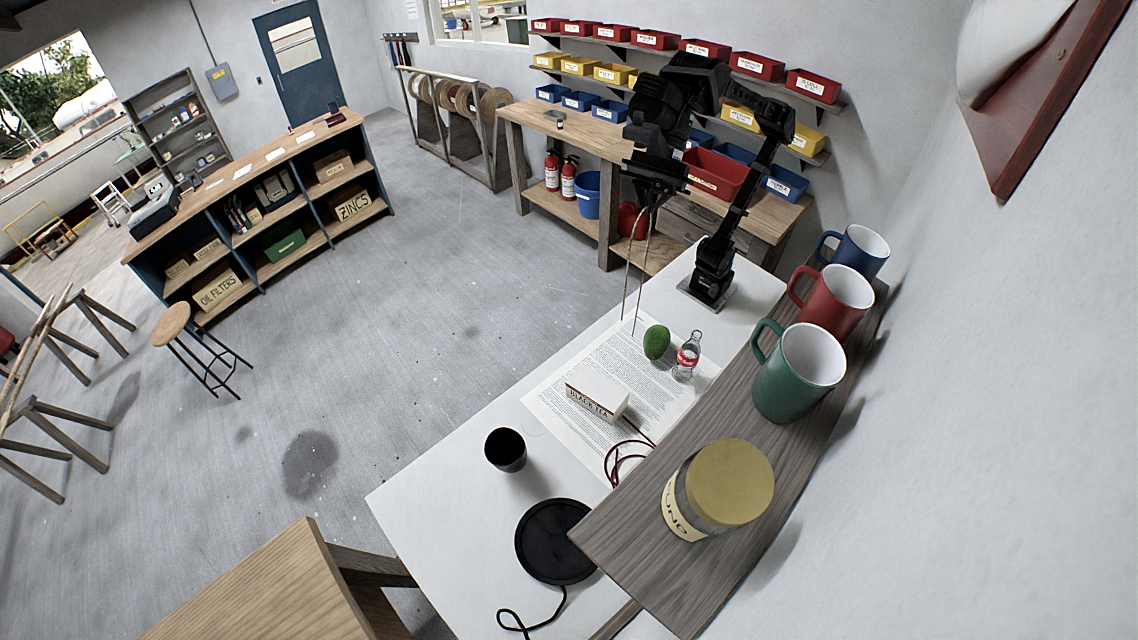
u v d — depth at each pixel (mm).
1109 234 69
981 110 292
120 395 1653
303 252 2472
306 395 1799
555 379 901
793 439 365
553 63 2011
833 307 387
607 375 907
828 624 126
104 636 670
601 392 799
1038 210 135
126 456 1360
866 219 1360
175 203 1625
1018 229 156
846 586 139
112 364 1836
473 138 3398
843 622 117
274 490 1418
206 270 2108
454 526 668
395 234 2738
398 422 1725
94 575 841
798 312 486
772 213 1399
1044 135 138
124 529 1067
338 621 518
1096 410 54
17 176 2654
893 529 139
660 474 351
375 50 4322
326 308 2238
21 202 2910
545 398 868
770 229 1326
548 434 809
